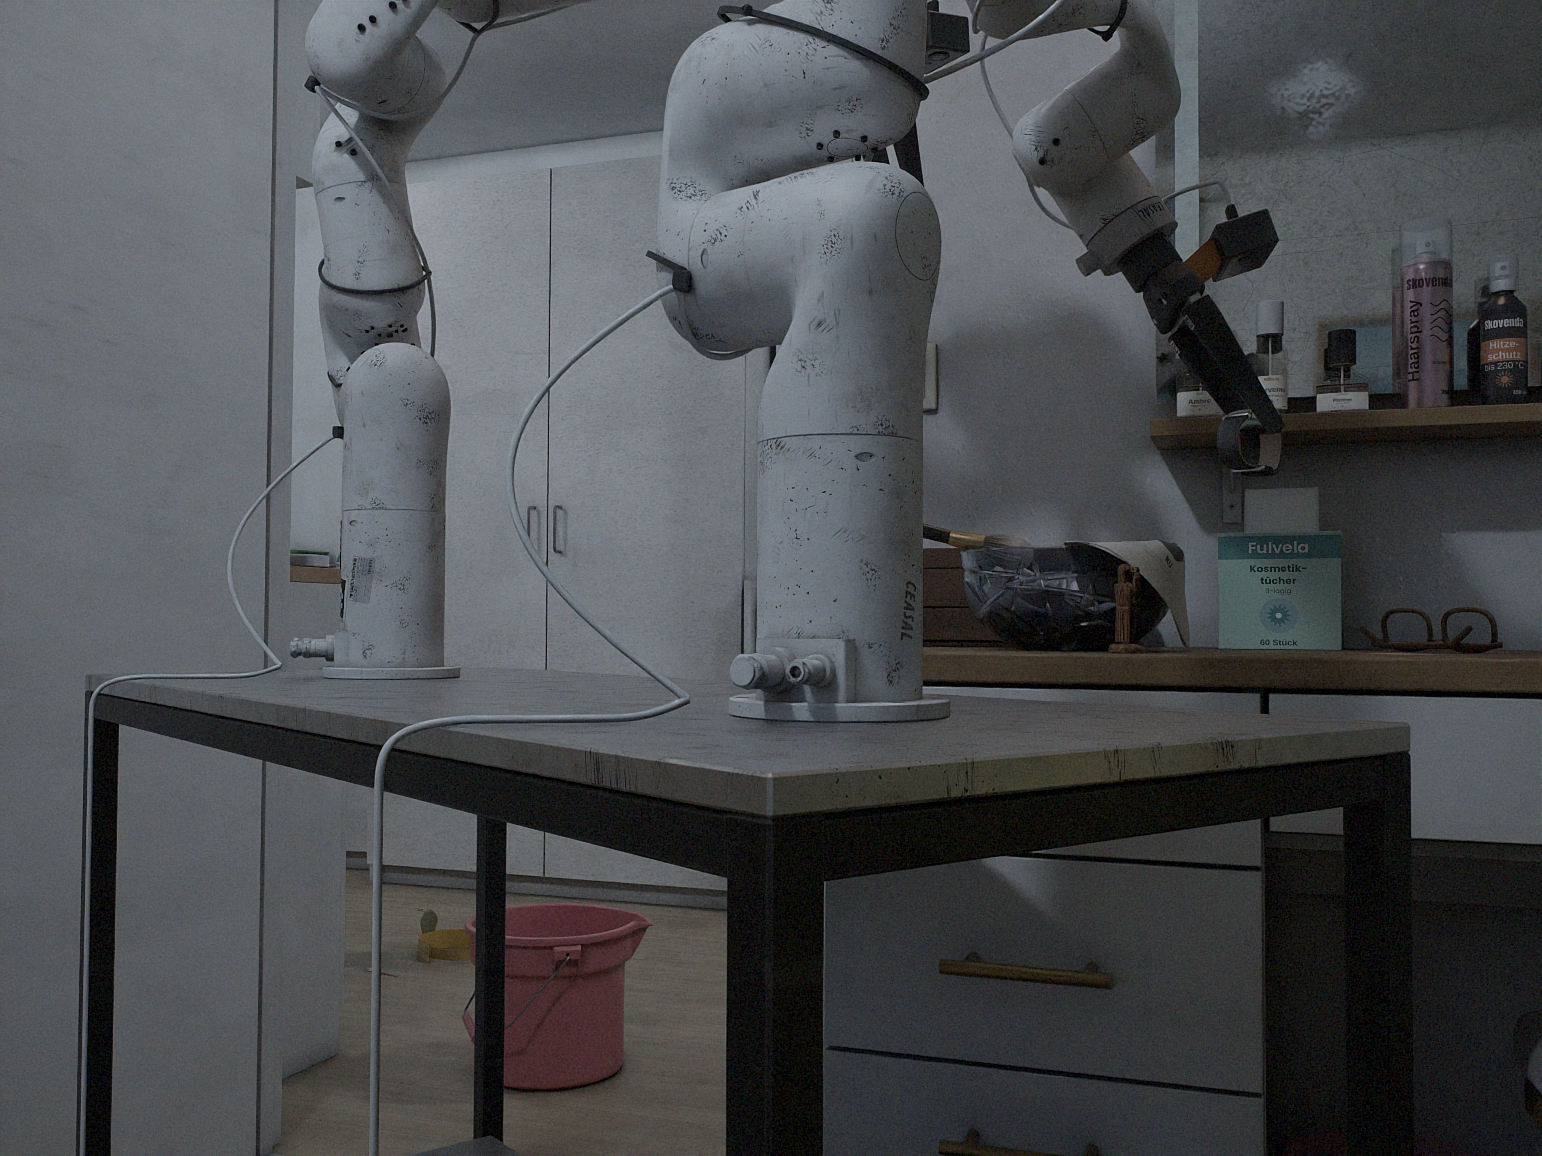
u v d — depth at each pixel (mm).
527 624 3954
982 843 544
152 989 1772
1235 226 1177
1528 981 1420
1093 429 1584
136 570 1751
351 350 1367
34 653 1604
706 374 3792
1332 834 1095
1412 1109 740
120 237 1729
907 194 752
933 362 1641
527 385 3978
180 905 1819
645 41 3825
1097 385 1584
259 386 1969
